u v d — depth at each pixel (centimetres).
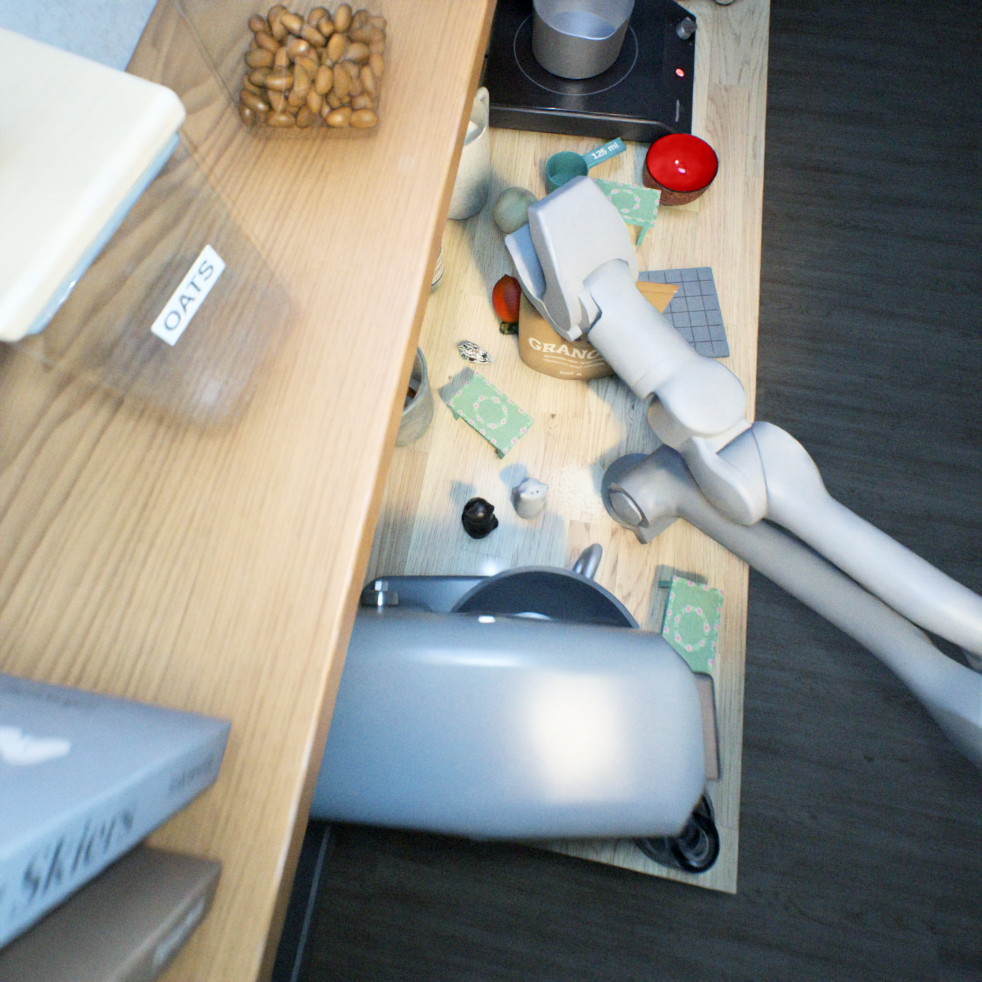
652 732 36.2
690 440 47.7
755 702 148.5
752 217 88.8
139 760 18.2
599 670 37.3
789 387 174.4
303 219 31.2
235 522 26.2
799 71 211.7
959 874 135.8
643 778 35.4
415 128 32.8
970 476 164.3
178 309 20.3
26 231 15.2
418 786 35.3
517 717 36.2
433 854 140.7
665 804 35.1
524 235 56.6
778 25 218.9
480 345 83.7
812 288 184.3
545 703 36.5
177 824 22.6
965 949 131.4
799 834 139.3
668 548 74.0
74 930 17.1
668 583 68.6
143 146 16.4
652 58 91.8
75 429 27.9
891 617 42.4
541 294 55.5
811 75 210.9
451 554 74.7
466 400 74.7
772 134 203.4
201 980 21.1
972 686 36.7
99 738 19.4
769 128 204.3
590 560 56.2
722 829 64.4
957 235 188.4
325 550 25.7
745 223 88.5
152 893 19.5
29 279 14.9
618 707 36.6
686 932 134.2
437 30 35.1
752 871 137.4
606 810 34.9
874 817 139.9
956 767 142.5
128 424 27.9
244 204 31.6
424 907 137.5
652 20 94.3
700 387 46.3
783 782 142.8
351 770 35.8
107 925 17.6
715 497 47.3
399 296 29.5
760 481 44.3
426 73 34.1
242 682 24.1
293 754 23.2
